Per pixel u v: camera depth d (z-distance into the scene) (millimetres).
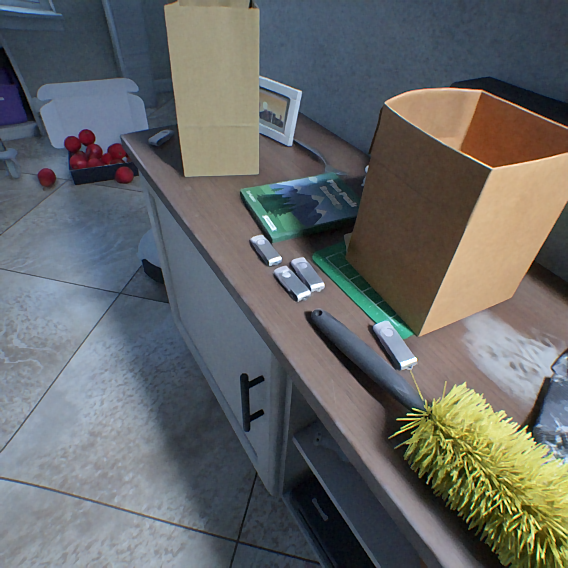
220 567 818
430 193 376
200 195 651
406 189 406
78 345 1202
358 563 699
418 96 453
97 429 1018
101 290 1371
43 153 2057
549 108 479
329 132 854
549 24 507
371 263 496
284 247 565
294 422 633
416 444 333
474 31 582
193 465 966
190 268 781
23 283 1377
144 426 1031
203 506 901
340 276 522
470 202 340
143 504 897
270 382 562
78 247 1529
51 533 849
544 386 416
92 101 1841
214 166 687
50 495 900
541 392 412
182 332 1094
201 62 580
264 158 755
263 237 563
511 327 475
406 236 424
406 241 426
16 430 1004
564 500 273
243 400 586
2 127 2095
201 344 962
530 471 295
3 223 1616
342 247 567
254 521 884
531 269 555
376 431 373
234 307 586
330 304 488
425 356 438
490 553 305
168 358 1184
